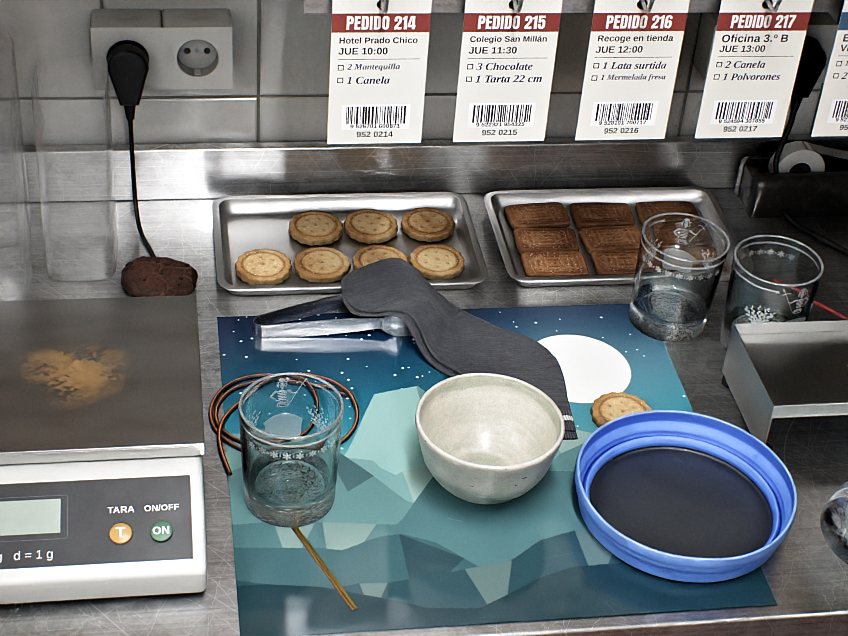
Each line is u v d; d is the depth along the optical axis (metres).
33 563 1.168
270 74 1.584
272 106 1.607
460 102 1.297
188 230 1.593
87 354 1.303
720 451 1.358
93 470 1.214
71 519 1.190
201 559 1.186
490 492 1.247
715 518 1.299
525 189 1.691
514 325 1.500
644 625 1.209
